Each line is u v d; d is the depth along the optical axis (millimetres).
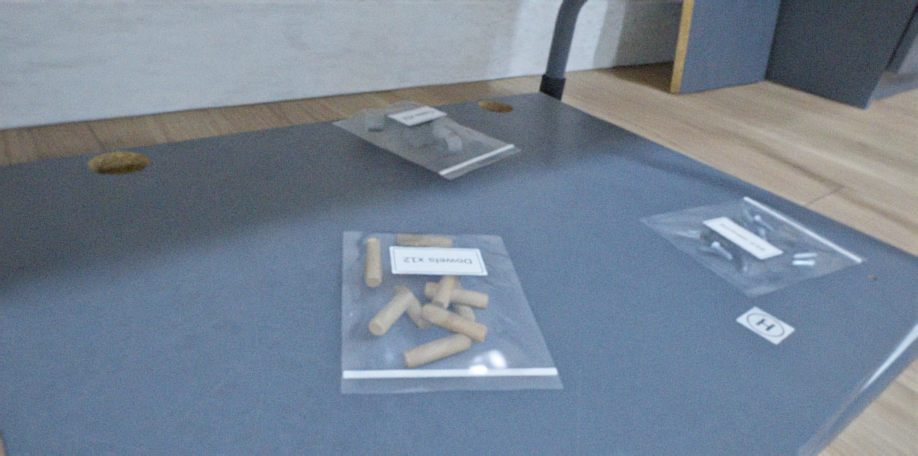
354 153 439
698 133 706
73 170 361
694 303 328
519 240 361
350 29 619
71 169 362
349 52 630
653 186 462
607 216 406
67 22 462
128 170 394
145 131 503
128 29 490
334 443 216
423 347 250
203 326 259
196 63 537
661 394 261
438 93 704
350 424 224
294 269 305
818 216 455
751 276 362
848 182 630
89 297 265
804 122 814
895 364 334
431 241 318
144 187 355
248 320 267
